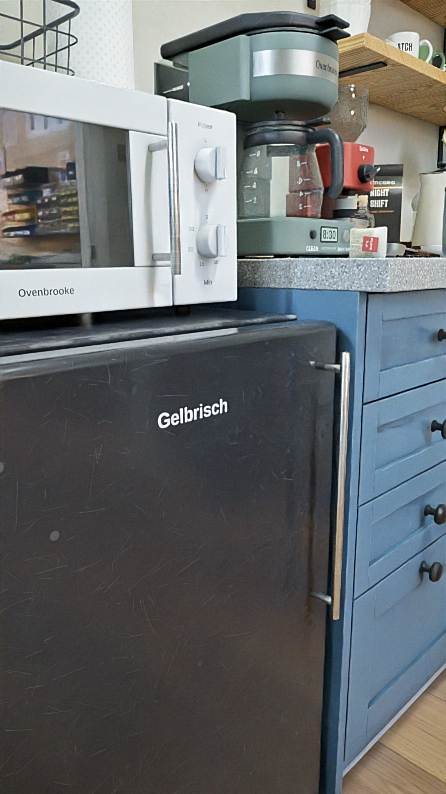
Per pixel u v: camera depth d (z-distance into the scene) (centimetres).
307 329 66.5
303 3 136.9
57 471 46.3
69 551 48.3
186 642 60.3
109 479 50.0
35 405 44.0
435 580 94.4
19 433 43.4
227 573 63.1
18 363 43.3
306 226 82.9
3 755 46.8
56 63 71.7
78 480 47.8
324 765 88.9
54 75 56.3
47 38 77.4
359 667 86.8
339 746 86.5
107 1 74.8
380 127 167.4
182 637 59.7
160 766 60.5
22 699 47.2
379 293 73.8
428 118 180.1
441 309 86.8
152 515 54.1
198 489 57.9
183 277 71.9
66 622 49.2
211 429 57.8
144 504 53.2
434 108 168.0
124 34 77.7
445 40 184.5
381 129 167.9
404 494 87.9
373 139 165.8
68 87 57.5
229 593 63.9
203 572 60.4
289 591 72.1
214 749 66.6
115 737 55.3
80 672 51.1
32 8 93.0
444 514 91.9
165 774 61.3
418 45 144.3
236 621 65.6
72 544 48.4
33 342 50.9
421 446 91.1
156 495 54.1
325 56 81.4
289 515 69.5
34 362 44.0
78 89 58.3
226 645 65.0
